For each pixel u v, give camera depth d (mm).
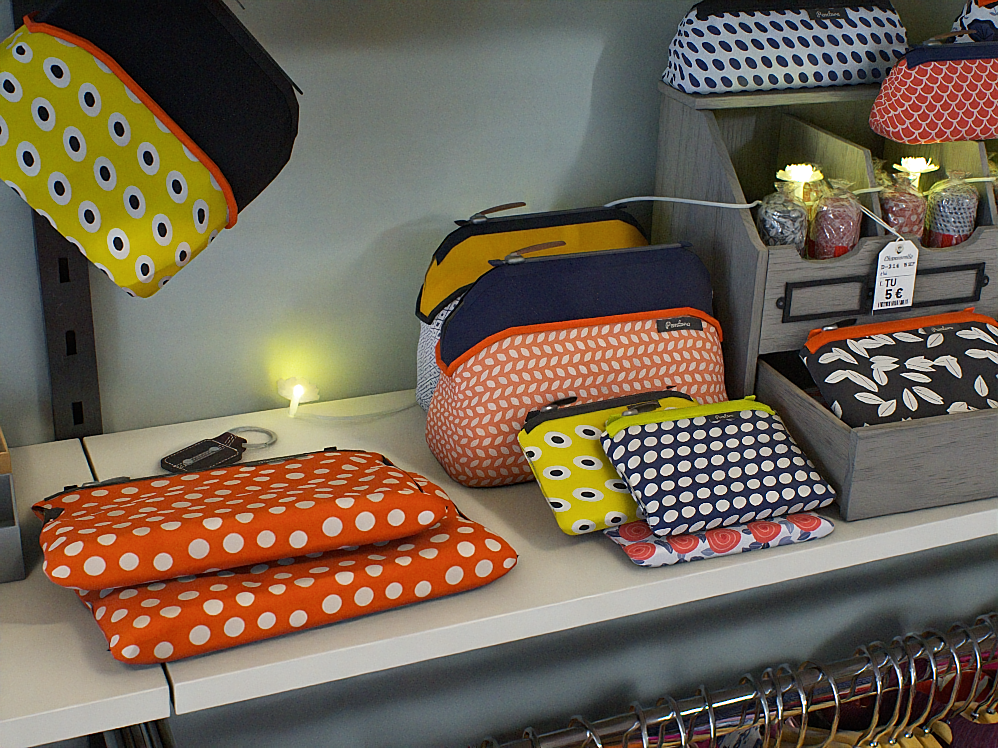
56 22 736
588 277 907
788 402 933
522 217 970
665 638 1264
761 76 988
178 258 805
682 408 906
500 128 1015
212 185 797
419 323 1049
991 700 1082
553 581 812
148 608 726
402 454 951
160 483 863
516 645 1200
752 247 931
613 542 853
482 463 896
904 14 1115
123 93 757
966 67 991
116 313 956
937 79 981
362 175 988
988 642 981
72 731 701
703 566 831
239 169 801
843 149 994
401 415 1006
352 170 984
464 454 897
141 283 801
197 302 975
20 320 932
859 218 959
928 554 1357
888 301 965
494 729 1225
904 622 1380
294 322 1009
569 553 841
